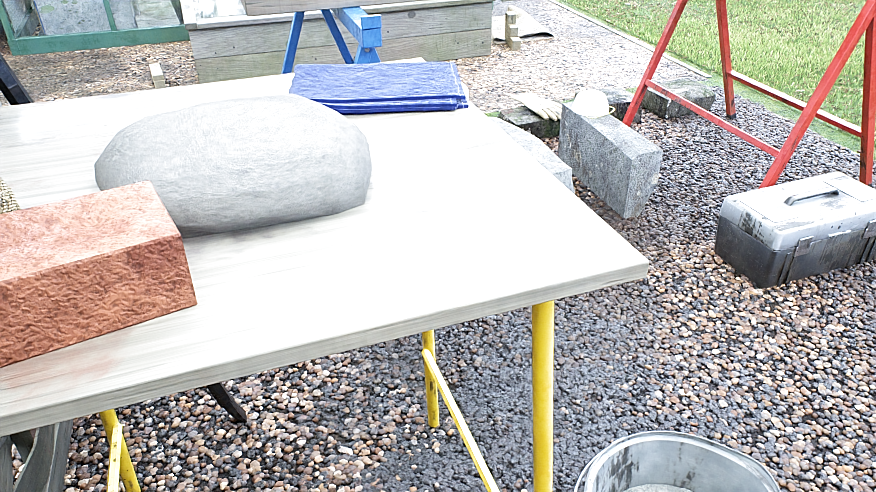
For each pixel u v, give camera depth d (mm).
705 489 1089
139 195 546
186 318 518
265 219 612
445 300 533
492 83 3117
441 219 638
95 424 1411
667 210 2120
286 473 1299
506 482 1274
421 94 870
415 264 576
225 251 596
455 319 533
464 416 1414
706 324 1656
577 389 1475
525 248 595
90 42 3574
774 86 3027
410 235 615
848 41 1840
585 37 3707
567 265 572
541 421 742
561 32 3793
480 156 752
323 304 531
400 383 1496
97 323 496
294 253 592
